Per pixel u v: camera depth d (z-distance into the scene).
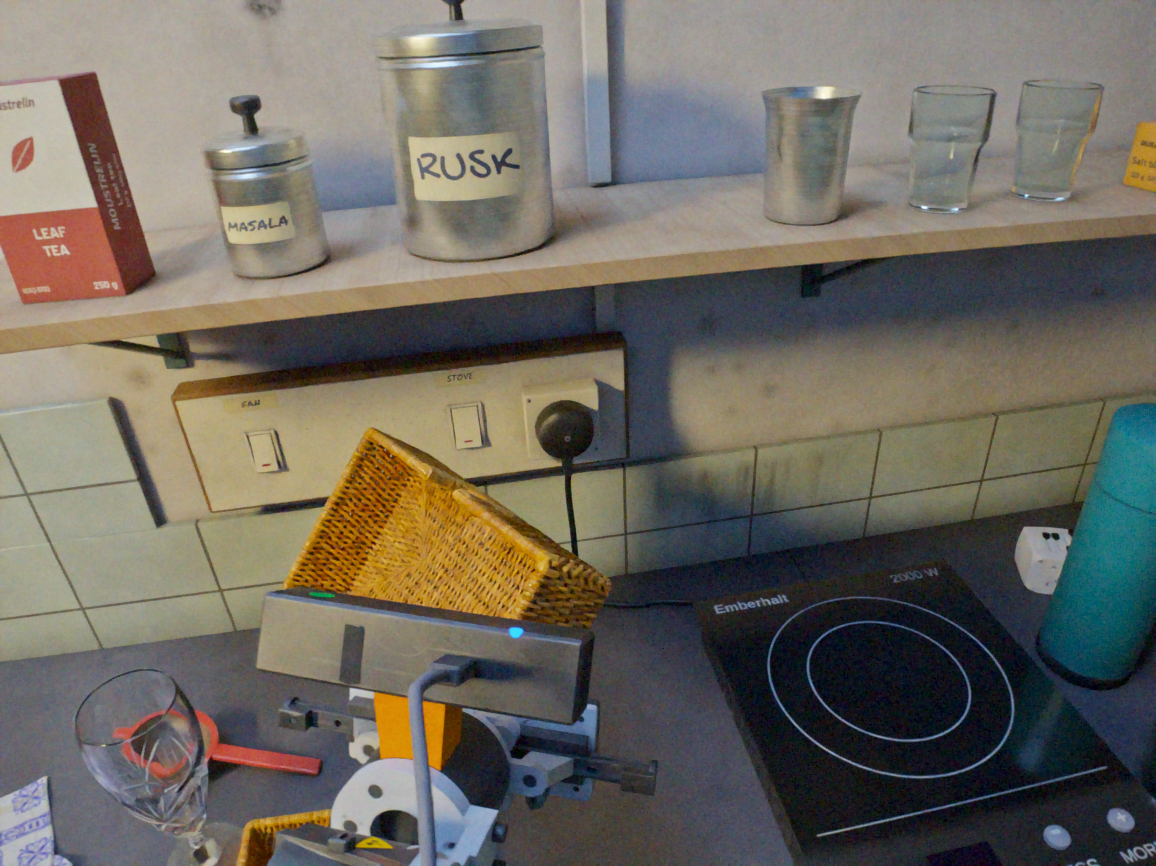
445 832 0.278
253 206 0.485
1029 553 0.850
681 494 0.876
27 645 0.828
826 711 0.656
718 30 0.655
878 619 0.746
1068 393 0.917
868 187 0.653
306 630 0.286
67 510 0.758
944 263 0.802
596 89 0.649
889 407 0.881
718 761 0.693
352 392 0.711
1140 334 0.892
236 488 0.738
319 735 0.737
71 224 0.475
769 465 0.877
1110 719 0.701
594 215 0.610
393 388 0.716
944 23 0.681
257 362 0.730
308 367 0.723
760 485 0.889
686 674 0.783
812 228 0.553
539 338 0.768
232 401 0.694
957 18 0.681
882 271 0.795
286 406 0.706
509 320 0.753
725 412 0.847
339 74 0.623
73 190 0.465
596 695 0.766
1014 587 0.864
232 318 0.487
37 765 0.713
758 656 0.714
